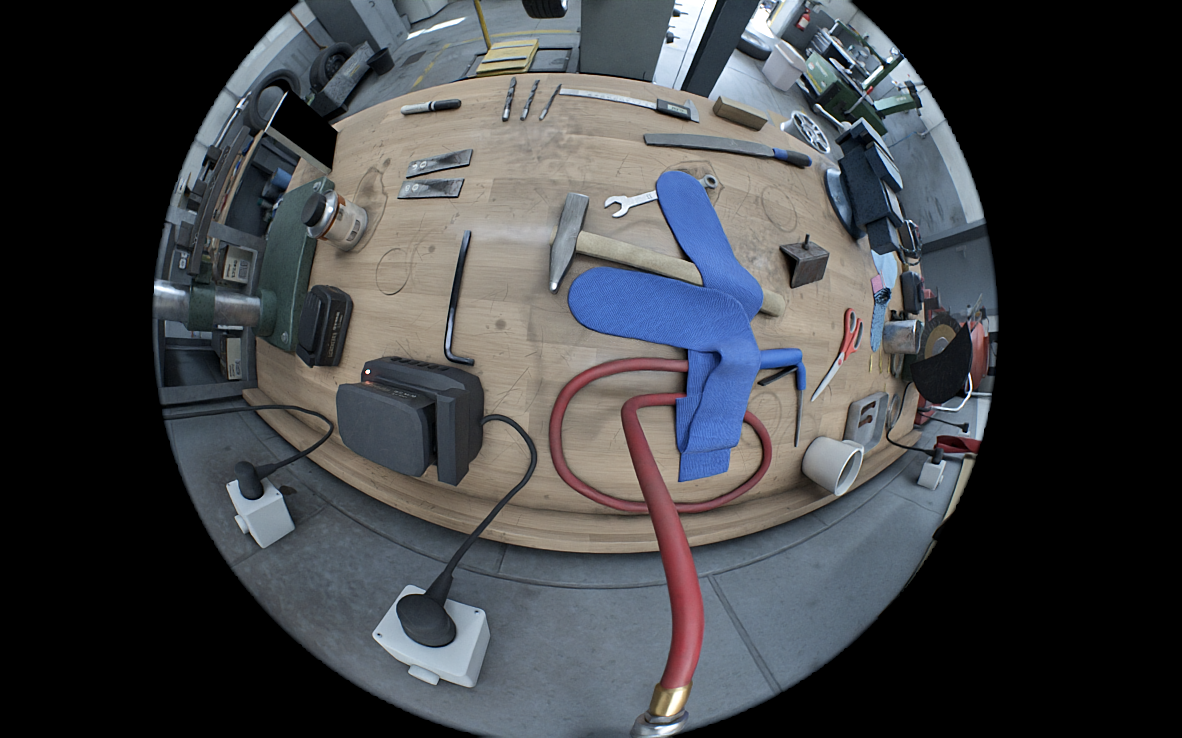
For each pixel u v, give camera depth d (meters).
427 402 0.219
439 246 0.307
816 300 0.303
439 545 0.212
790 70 1.003
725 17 0.435
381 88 1.308
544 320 0.302
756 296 0.277
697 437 0.274
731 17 0.419
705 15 1.392
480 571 0.189
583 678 0.061
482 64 1.203
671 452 0.294
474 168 0.312
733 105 0.283
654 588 0.180
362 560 0.132
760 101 1.290
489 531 0.231
